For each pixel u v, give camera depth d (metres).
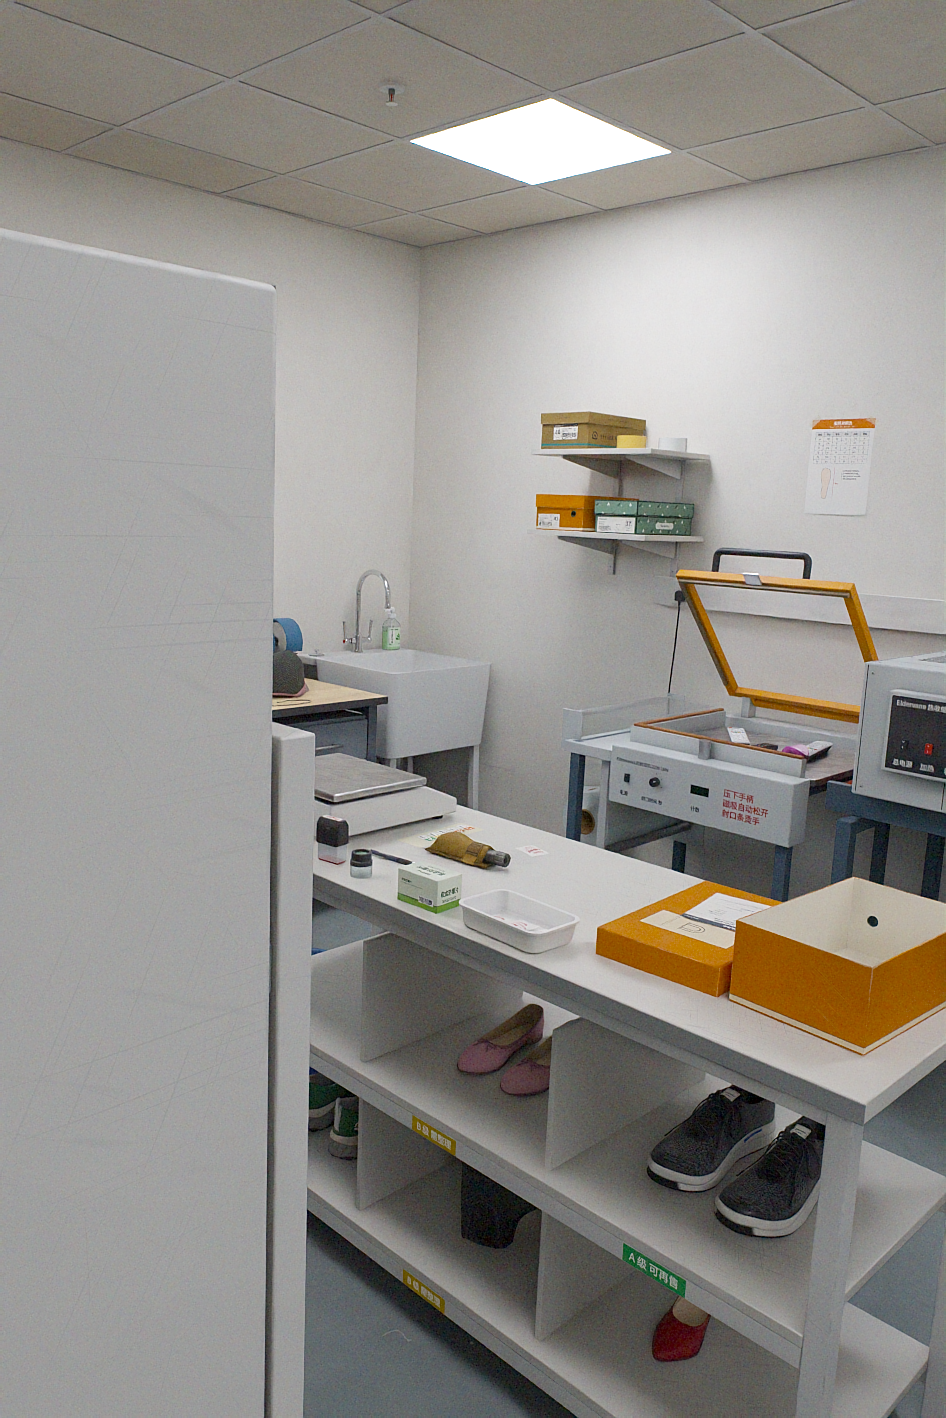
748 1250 1.604
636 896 2.013
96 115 3.248
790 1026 1.519
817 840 3.691
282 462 4.416
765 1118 1.862
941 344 3.259
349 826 2.257
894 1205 1.725
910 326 3.318
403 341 4.758
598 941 1.735
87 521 0.372
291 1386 0.505
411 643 5.026
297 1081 0.480
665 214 3.879
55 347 0.356
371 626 4.769
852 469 3.484
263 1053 0.461
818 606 3.572
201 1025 0.437
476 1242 2.034
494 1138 1.864
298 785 0.455
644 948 1.677
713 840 3.981
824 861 3.680
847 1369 1.799
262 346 0.410
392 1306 2.082
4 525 0.353
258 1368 0.486
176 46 2.726
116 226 3.794
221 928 0.436
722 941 1.696
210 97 3.063
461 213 4.157
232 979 0.444
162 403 0.385
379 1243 2.068
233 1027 0.448
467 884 2.041
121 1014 0.410
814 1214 1.694
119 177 3.775
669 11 2.430
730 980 1.625
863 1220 1.684
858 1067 1.412
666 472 3.859
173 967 0.423
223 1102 0.450
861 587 3.502
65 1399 0.419
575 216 4.128
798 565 3.647
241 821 0.435
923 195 3.256
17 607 0.360
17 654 0.362
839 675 3.582
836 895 1.753
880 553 3.448
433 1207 2.172
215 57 2.783
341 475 4.633
